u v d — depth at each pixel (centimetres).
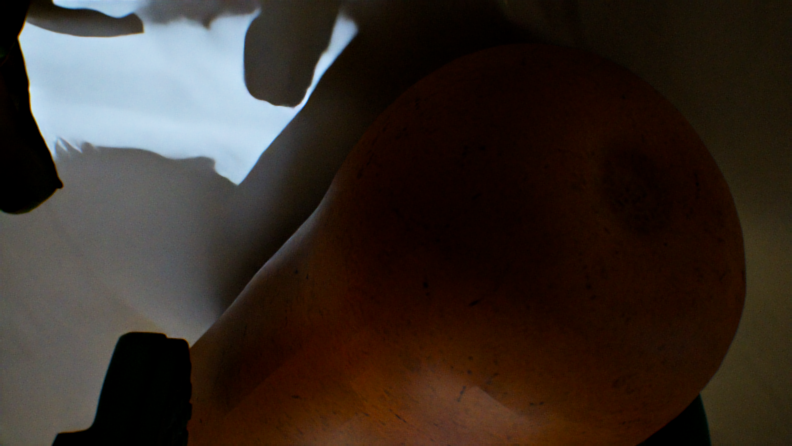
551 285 16.0
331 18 20.4
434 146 16.8
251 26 20.8
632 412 16.9
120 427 18.8
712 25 19.2
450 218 16.3
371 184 17.3
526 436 17.1
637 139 17.5
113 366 20.2
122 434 18.7
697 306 16.9
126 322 27.2
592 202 16.5
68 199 24.7
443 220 16.4
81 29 21.6
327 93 21.5
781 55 19.3
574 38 19.8
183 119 22.6
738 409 25.5
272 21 20.7
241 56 21.3
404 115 17.6
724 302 17.3
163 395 19.6
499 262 16.1
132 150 23.4
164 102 22.4
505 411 16.8
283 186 23.4
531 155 16.4
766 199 21.4
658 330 16.5
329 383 19.0
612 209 16.8
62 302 27.2
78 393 29.6
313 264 18.7
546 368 16.3
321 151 22.5
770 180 21.1
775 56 19.3
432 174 16.6
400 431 18.4
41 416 30.6
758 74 19.6
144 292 26.4
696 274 17.0
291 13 20.5
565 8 19.4
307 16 20.5
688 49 19.5
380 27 20.3
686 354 16.9
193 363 23.0
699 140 18.4
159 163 23.5
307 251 19.1
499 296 16.1
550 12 19.5
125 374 19.9
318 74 21.3
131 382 19.7
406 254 16.6
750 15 18.9
